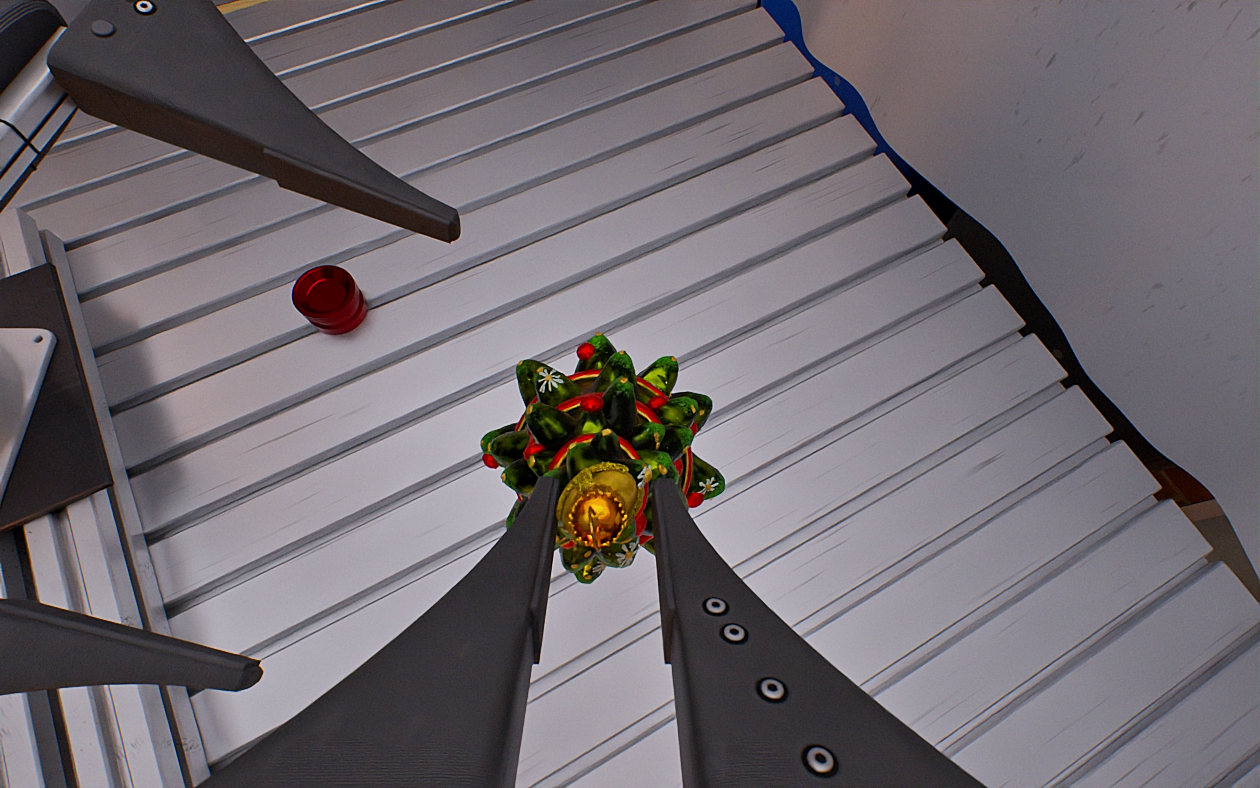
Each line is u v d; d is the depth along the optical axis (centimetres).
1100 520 44.8
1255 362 38.4
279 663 38.8
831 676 8.9
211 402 44.6
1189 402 43.1
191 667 10.9
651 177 53.8
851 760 7.6
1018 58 43.2
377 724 7.8
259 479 42.8
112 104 14.0
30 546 36.7
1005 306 50.9
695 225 52.5
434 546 41.8
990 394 48.0
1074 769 40.1
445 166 54.0
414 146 53.6
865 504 45.6
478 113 55.3
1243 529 44.5
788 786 7.3
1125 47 38.2
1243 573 131.5
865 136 56.7
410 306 48.1
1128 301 44.2
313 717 7.9
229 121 13.9
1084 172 44.2
